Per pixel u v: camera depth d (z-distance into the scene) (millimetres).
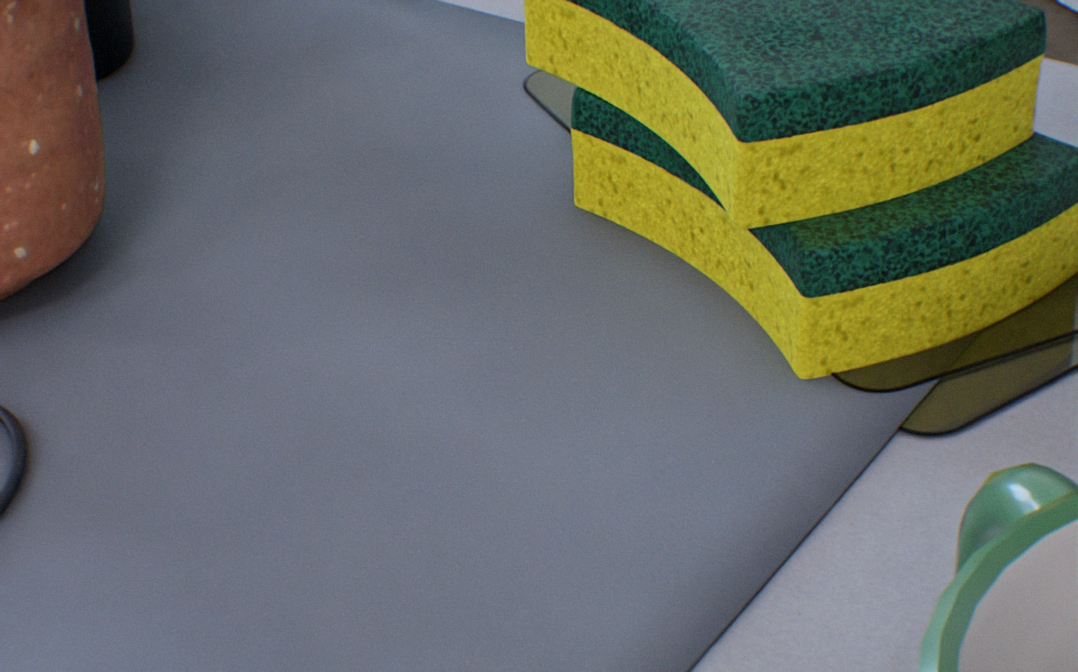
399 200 512
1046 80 555
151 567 410
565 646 391
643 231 497
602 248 494
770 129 436
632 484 427
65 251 475
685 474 429
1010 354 458
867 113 441
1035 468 293
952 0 463
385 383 455
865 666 388
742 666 389
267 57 569
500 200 511
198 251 496
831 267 441
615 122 489
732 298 477
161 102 552
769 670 388
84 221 478
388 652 391
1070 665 275
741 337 465
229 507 424
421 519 420
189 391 454
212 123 542
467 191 514
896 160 450
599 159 497
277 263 492
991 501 295
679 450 435
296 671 387
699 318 471
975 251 453
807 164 442
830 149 442
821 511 419
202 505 425
